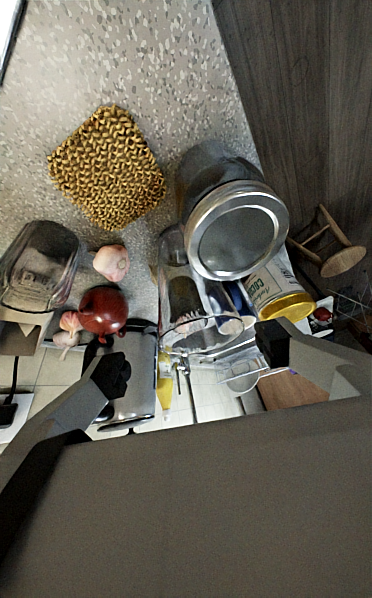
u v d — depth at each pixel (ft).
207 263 0.427
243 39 2.072
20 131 0.464
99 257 0.699
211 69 0.441
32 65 0.388
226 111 0.508
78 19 0.356
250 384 2.578
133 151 0.497
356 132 3.087
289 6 1.953
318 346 0.198
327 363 0.192
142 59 0.409
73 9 0.347
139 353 1.255
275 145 3.013
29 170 0.531
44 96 0.425
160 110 0.482
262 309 0.875
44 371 1.346
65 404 0.218
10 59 0.377
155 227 0.766
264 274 0.905
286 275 0.871
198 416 2.479
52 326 1.238
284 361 0.245
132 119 0.485
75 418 0.228
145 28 0.378
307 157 3.268
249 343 2.628
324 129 2.959
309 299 0.779
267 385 4.899
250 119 2.672
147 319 1.416
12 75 0.394
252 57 2.194
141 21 0.371
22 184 0.556
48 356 1.415
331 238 5.234
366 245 5.853
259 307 0.897
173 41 0.398
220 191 0.320
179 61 0.421
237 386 2.701
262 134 2.853
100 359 0.281
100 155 0.487
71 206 0.634
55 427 0.191
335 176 3.675
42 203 0.609
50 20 0.351
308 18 2.040
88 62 0.399
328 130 2.982
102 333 0.901
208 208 0.312
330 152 3.273
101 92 0.437
